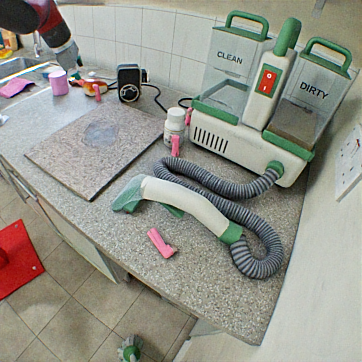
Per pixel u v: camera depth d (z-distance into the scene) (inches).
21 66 40.17
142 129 22.33
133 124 22.76
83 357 31.73
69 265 43.92
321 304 7.82
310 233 13.80
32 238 46.09
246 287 13.07
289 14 17.56
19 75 31.29
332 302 7.15
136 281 44.59
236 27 16.35
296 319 9.01
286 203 18.66
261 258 14.66
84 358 31.64
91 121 22.24
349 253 7.92
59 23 17.14
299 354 6.89
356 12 13.93
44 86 28.50
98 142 19.98
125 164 18.47
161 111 26.15
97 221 14.75
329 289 7.92
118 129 21.76
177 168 18.46
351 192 10.47
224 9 20.44
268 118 16.67
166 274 13.02
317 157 21.84
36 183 15.99
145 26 26.25
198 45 24.81
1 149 17.95
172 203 13.64
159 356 34.65
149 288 44.01
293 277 12.53
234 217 15.90
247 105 16.62
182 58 27.14
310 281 10.06
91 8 27.78
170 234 15.03
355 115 14.52
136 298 42.02
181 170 18.47
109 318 38.10
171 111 19.08
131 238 14.33
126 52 30.80
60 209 14.82
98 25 29.56
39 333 32.53
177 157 20.64
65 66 20.35
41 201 29.74
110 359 32.62
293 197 19.32
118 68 23.16
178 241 14.75
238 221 15.95
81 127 21.29
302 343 7.24
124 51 30.85
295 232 16.60
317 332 6.82
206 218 13.55
